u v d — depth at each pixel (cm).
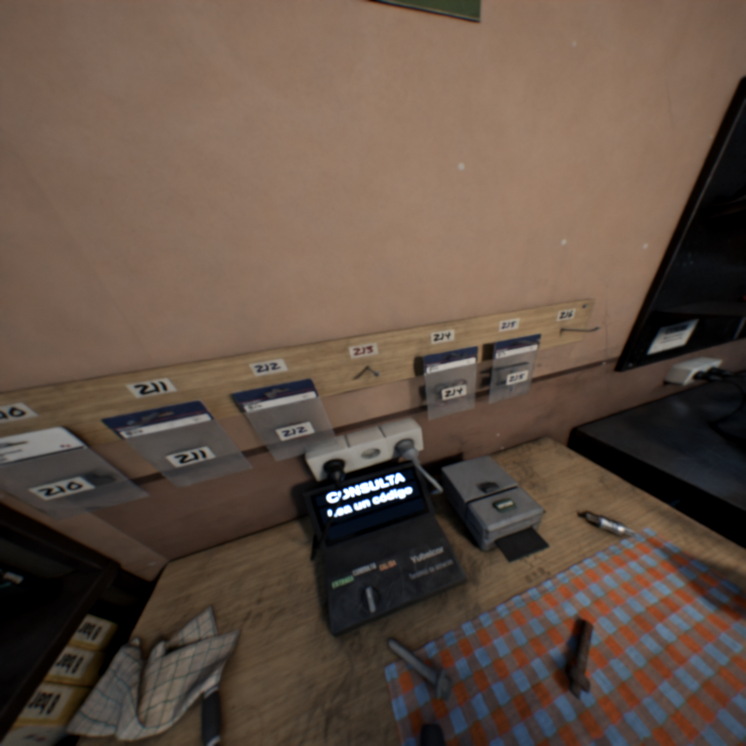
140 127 20.6
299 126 23.5
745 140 39.3
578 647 29.5
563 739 24.3
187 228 24.5
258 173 24.2
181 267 25.9
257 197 25.1
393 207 29.5
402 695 28.0
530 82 27.7
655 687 26.7
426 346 38.8
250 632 34.8
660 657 28.6
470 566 39.8
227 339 30.8
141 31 18.4
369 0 21.1
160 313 27.2
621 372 66.3
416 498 44.5
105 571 39.7
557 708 26.0
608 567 37.6
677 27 29.8
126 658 32.5
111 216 22.5
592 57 28.5
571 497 49.7
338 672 30.2
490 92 27.0
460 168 29.7
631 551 39.3
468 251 35.3
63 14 17.1
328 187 26.5
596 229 40.6
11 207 20.4
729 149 39.2
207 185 23.5
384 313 35.8
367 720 26.6
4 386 26.0
